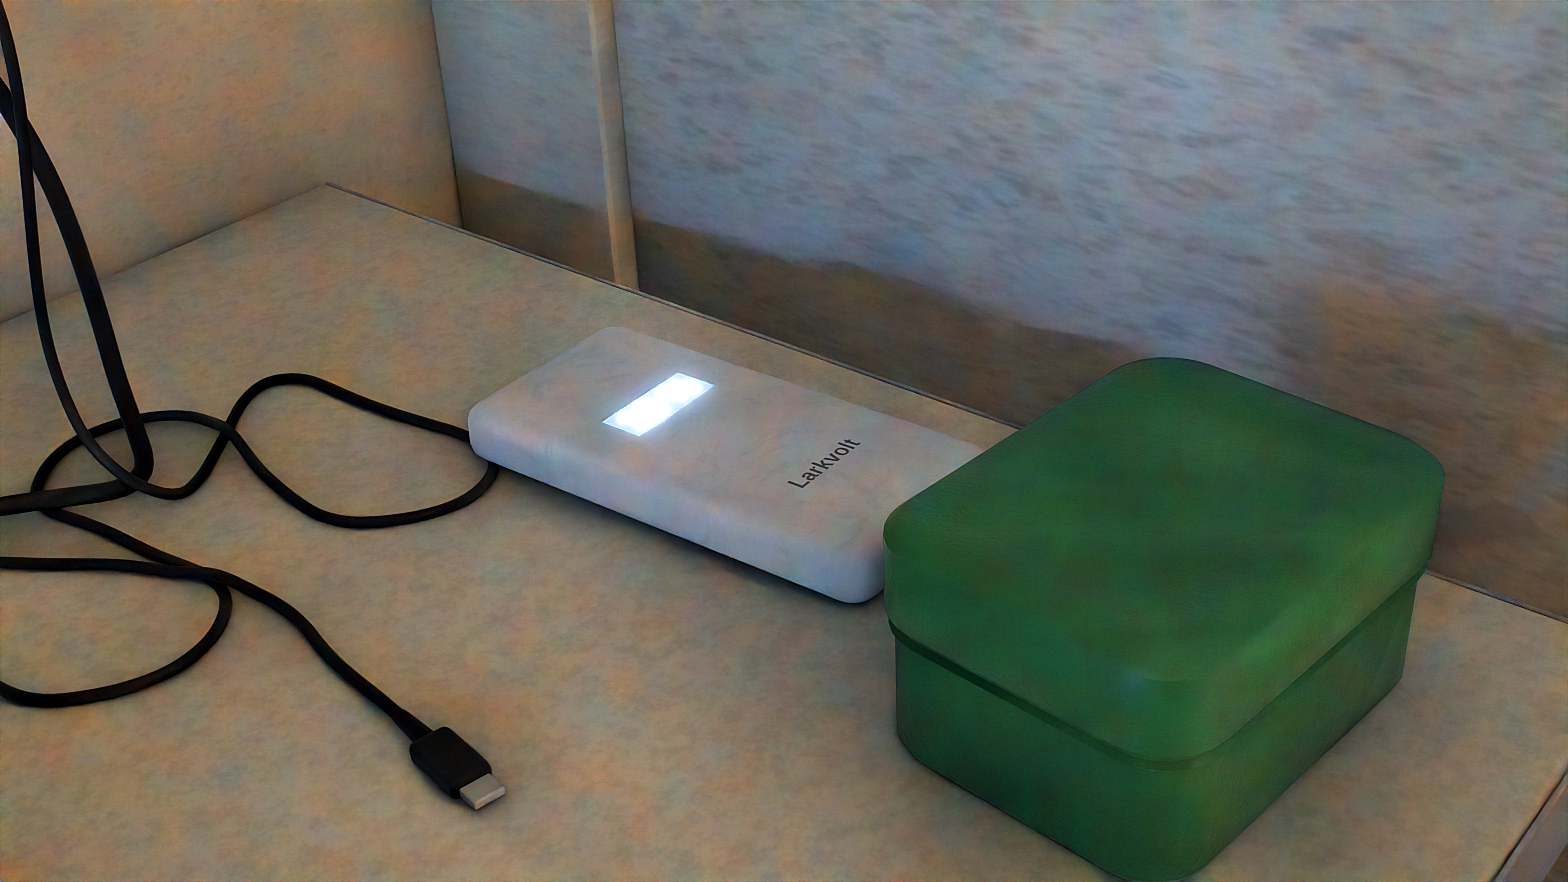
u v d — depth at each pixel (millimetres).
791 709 441
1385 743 421
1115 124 572
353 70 722
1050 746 384
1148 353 601
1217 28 535
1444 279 524
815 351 701
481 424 527
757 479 494
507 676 456
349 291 641
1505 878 386
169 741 441
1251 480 410
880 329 674
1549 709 428
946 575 384
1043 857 395
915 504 405
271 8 685
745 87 666
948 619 387
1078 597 374
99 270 662
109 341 538
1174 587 377
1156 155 567
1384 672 423
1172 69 551
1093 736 373
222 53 674
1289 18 520
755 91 663
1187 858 381
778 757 426
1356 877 386
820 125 650
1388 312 539
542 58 711
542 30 704
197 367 599
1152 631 363
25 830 417
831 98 642
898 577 394
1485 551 553
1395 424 554
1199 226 568
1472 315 523
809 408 525
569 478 513
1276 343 568
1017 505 405
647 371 546
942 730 408
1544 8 474
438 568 497
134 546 508
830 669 453
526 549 502
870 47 621
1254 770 387
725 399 531
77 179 644
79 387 591
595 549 501
